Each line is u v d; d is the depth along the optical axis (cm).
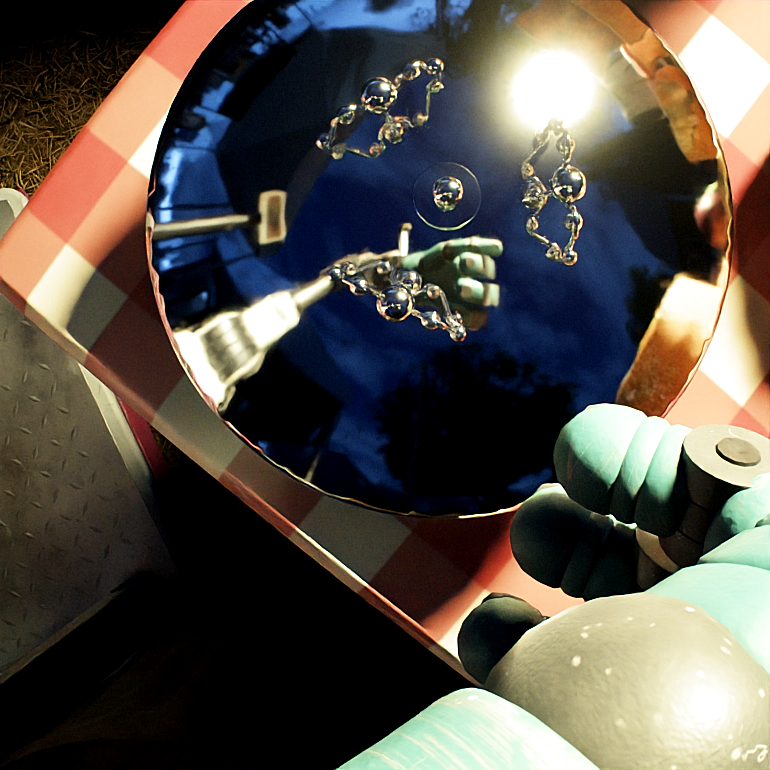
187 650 83.4
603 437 11.3
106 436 103.2
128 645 120.0
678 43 25.8
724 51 25.8
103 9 114.1
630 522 11.5
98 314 26.9
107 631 91.4
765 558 6.1
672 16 25.7
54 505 104.0
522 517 13.0
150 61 26.4
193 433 27.1
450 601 27.2
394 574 27.2
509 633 13.0
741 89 25.8
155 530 103.8
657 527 11.1
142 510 103.7
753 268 26.2
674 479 10.8
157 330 26.9
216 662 78.9
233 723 65.8
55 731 69.9
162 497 104.5
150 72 26.4
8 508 104.3
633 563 12.2
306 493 27.1
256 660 74.0
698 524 10.7
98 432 103.2
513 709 5.0
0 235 102.1
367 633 107.1
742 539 6.6
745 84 25.8
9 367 103.1
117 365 27.0
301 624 96.7
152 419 27.5
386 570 27.2
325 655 89.7
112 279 26.8
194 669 77.7
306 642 91.9
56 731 69.8
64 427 103.3
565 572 12.6
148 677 75.9
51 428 103.4
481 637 13.1
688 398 26.5
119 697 72.8
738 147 26.0
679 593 6.0
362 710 82.6
